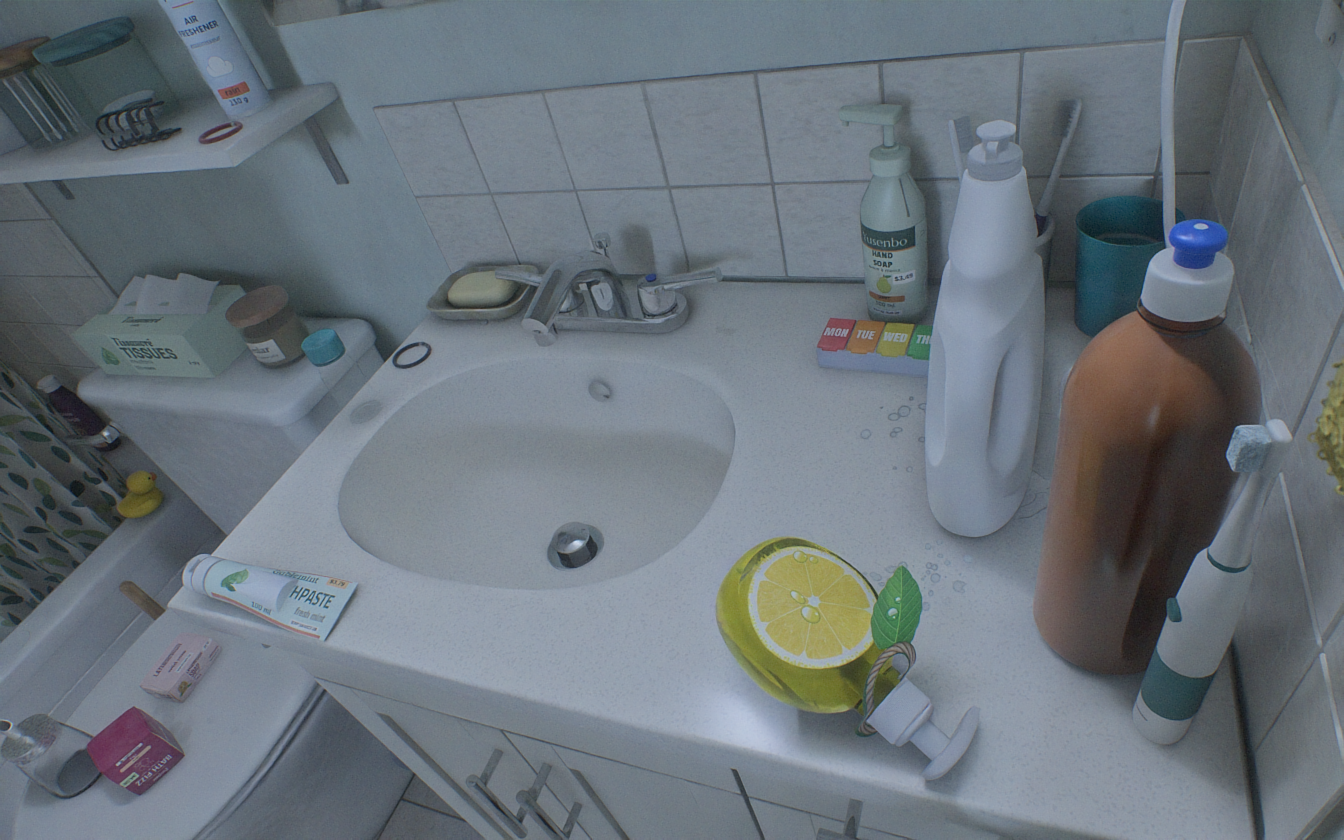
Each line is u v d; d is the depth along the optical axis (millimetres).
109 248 1202
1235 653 469
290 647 619
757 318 781
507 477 876
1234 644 473
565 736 658
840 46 646
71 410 1546
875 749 447
